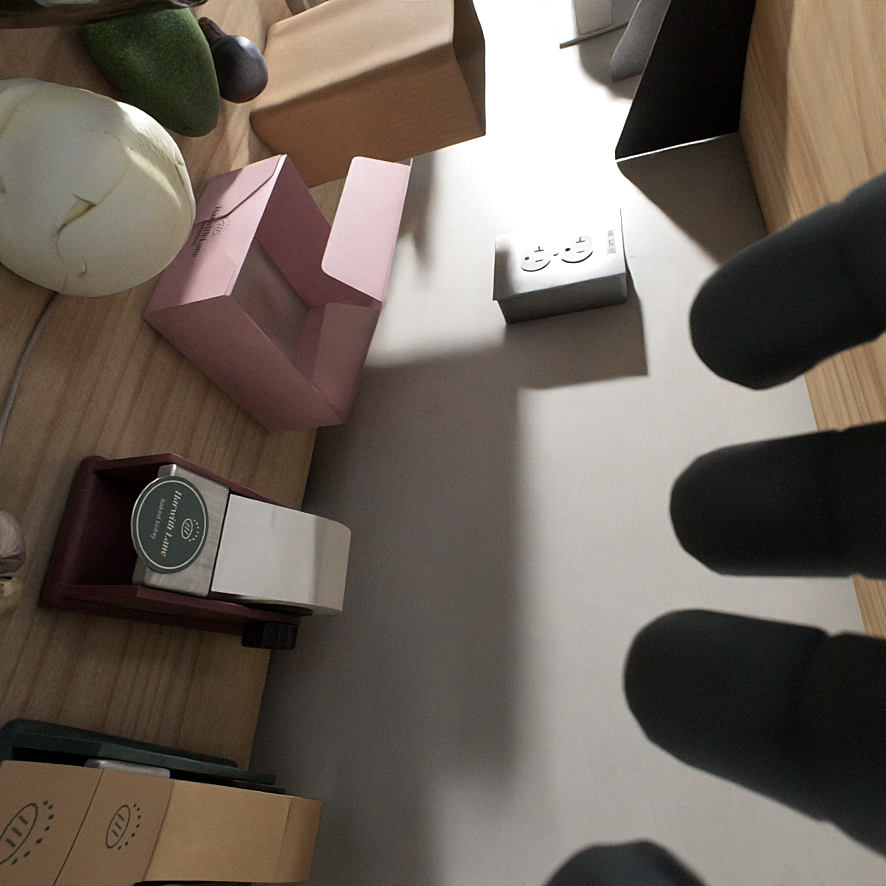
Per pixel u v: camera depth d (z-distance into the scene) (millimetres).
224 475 452
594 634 420
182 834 275
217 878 279
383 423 584
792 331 55
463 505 507
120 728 346
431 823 403
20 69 329
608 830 363
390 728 443
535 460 501
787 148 419
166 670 384
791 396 445
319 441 605
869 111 289
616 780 374
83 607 313
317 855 420
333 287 555
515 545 472
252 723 457
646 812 360
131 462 314
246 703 452
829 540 53
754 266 57
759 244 58
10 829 213
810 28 366
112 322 369
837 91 324
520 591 454
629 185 607
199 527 312
